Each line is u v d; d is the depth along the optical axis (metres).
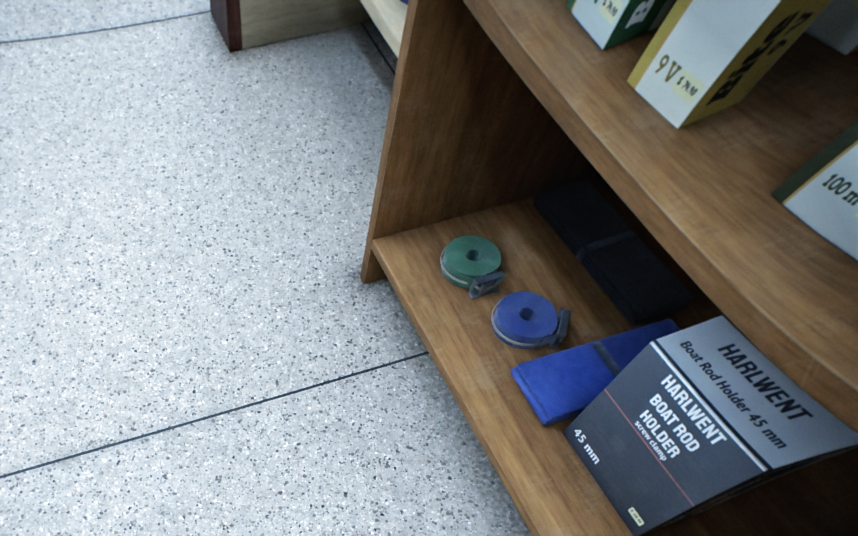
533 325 0.774
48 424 0.848
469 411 0.747
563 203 0.877
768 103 0.451
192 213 1.038
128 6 1.309
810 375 0.362
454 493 0.802
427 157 0.779
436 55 0.658
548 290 0.835
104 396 0.869
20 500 0.796
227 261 0.989
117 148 1.113
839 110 0.442
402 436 0.841
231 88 1.194
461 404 0.760
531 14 0.512
